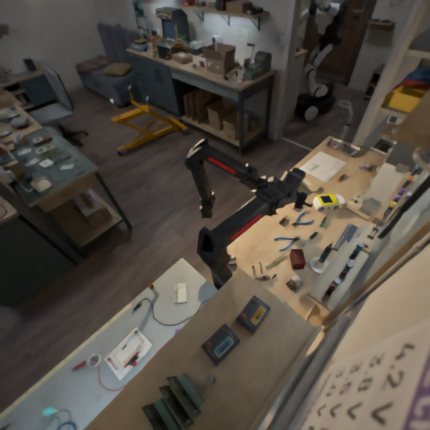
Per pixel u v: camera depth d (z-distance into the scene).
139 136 3.253
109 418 0.501
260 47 2.621
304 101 3.524
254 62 2.515
